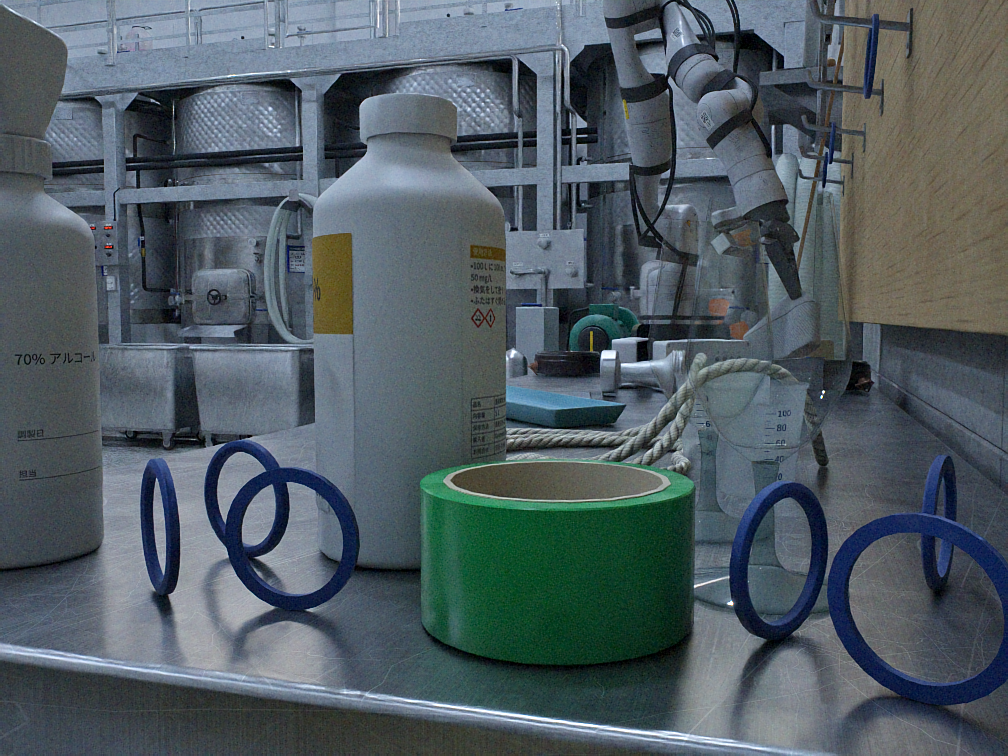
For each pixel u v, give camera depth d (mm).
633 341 1391
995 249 426
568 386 1446
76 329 415
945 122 570
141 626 328
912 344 1273
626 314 4017
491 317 408
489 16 6885
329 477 406
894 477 626
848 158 1511
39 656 303
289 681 278
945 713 255
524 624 287
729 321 6638
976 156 474
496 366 414
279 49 7396
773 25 6251
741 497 558
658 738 242
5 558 399
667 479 331
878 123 1006
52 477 407
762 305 6696
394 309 387
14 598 361
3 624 330
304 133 7261
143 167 7908
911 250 717
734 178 1405
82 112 8271
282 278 7302
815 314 1359
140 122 8504
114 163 7824
